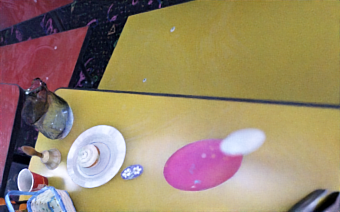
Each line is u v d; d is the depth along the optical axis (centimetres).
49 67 77.1
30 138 155.9
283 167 19.8
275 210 20.6
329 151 17.6
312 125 18.1
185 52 42.1
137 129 31.1
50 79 77.7
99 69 97.4
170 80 45.1
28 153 38.9
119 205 35.7
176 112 26.5
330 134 17.4
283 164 19.8
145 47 48.3
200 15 39.3
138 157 31.6
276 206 20.5
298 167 19.1
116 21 87.1
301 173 19.0
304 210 18.5
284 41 31.7
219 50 37.9
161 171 29.1
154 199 30.5
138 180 32.2
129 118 31.9
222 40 37.3
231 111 22.2
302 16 30.0
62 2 53.3
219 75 38.4
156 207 30.5
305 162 18.7
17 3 61.9
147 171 30.8
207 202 25.2
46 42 76.5
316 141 18.0
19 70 94.4
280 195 20.2
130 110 31.6
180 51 42.8
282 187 20.0
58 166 47.9
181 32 42.2
